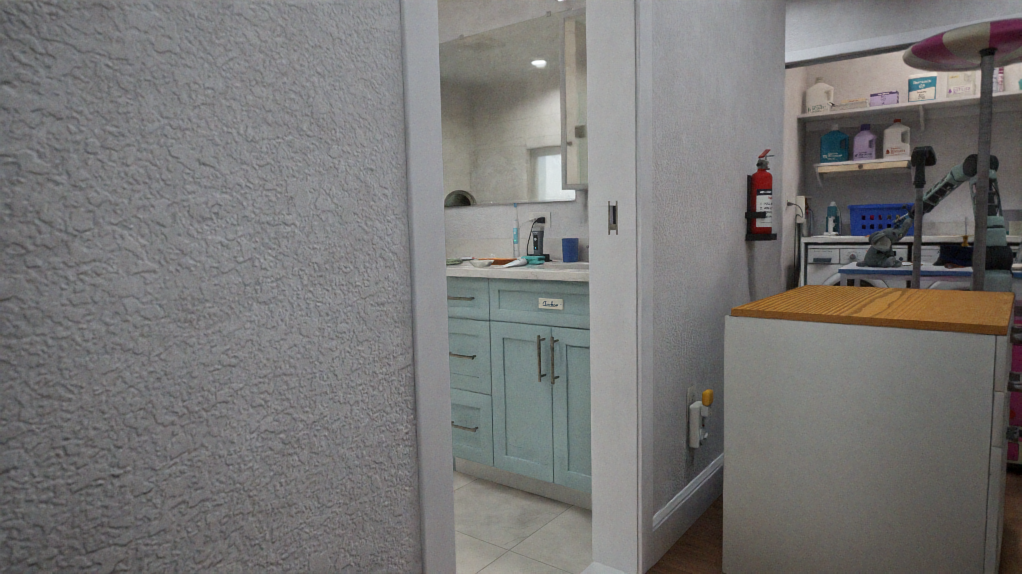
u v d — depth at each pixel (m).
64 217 0.644
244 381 0.812
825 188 4.764
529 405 2.264
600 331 1.810
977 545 1.410
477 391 2.401
